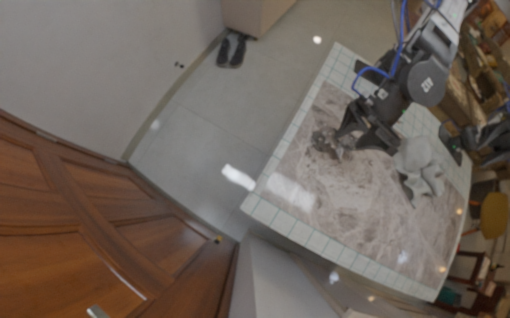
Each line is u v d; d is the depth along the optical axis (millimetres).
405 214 382
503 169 786
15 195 187
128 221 555
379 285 998
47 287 125
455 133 1055
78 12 413
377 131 235
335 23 1651
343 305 389
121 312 206
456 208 369
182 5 909
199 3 1015
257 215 399
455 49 127
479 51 1131
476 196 971
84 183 548
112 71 782
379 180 409
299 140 439
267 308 274
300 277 604
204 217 1180
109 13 554
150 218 718
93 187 583
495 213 461
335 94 471
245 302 327
